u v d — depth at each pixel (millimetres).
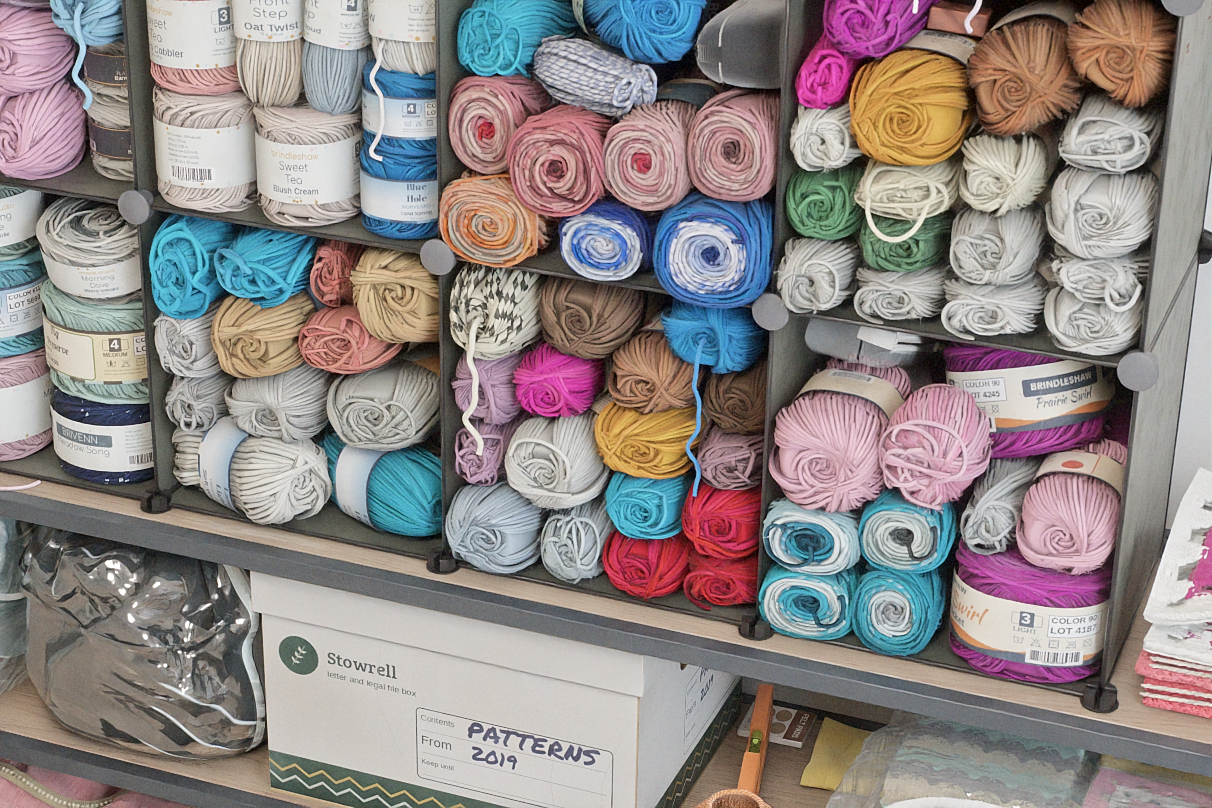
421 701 2312
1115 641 2090
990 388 2075
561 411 2156
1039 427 2065
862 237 1986
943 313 1974
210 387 2311
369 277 2175
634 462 2142
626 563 2188
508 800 2321
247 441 2306
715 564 2165
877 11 1909
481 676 2274
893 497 2081
